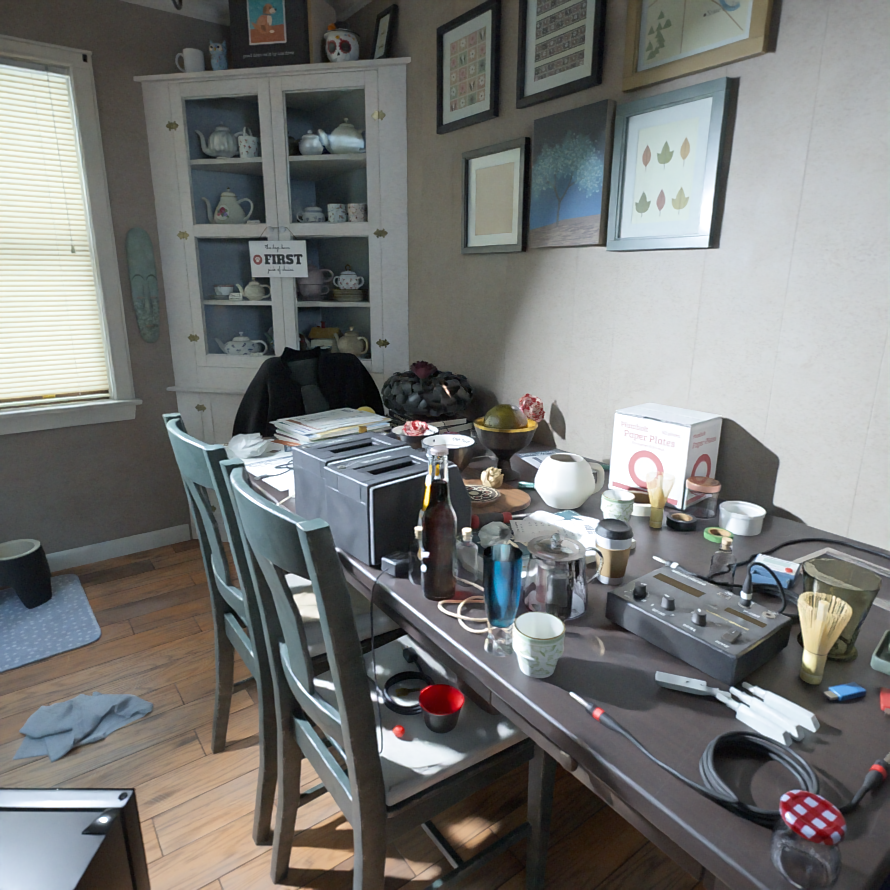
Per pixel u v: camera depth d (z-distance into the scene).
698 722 0.732
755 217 1.337
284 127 2.434
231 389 2.761
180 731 1.757
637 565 1.133
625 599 0.913
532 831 1.252
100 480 2.742
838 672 0.827
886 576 1.092
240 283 2.910
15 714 1.819
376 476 1.128
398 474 1.131
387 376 2.614
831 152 1.199
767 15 1.234
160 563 2.784
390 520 1.109
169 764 1.637
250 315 2.972
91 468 2.710
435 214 2.276
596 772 0.685
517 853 1.390
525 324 1.975
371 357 2.619
